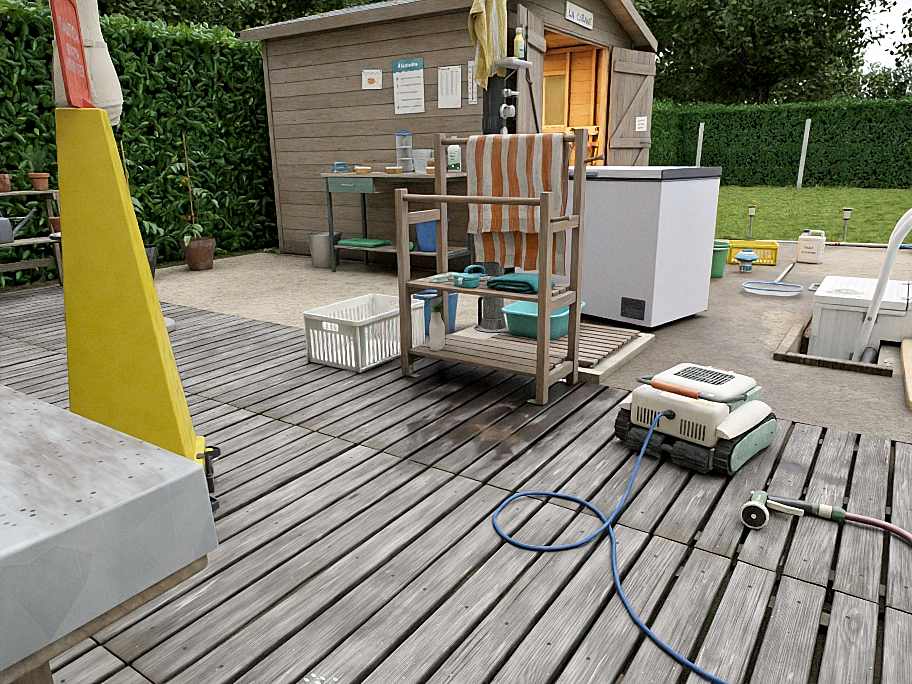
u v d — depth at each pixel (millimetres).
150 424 1594
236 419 2413
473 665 1236
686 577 1483
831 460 2031
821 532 1649
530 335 3198
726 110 17691
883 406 2471
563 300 2521
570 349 2687
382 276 5270
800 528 1668
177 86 6051
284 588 1463
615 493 1853
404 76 5205
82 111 1439
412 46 5103
